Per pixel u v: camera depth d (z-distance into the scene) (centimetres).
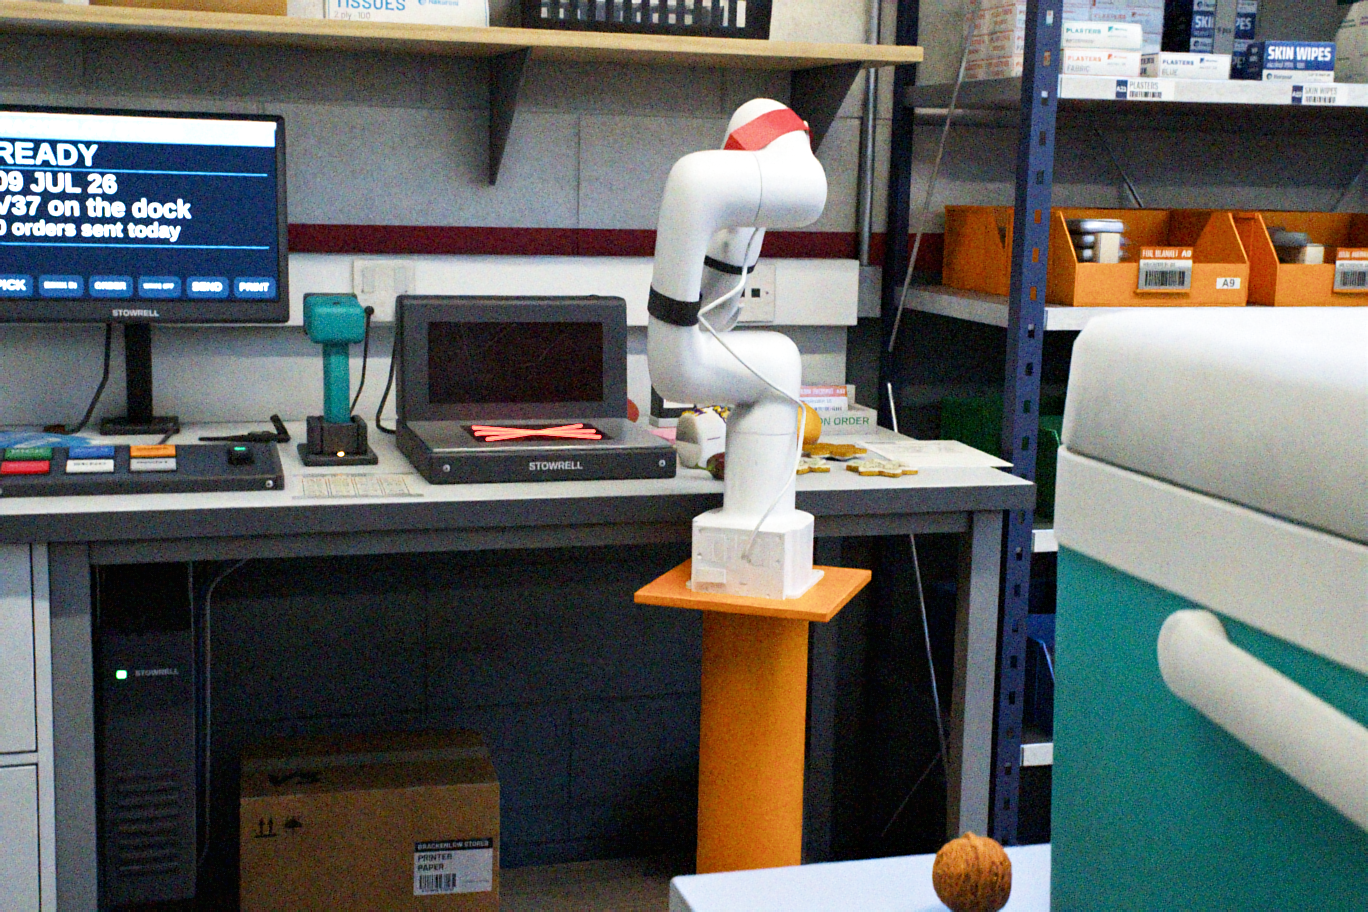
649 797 282.8
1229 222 248.3
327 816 236.5
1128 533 61.7
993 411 283.4
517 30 227.2
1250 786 55.6
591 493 204.4
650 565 276.6
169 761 204.6
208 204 230.1
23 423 245.5
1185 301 242.7
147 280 228.5
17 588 190.1
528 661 273.5
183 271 229.7
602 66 262.2
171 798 205.1
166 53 245.2
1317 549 51.7
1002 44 252.3
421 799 239.1
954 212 273.3
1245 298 245.2
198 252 230.1
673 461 214.9
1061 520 66.3
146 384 242.2
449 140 257.6
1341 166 299.6
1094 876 65.4
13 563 189.5
